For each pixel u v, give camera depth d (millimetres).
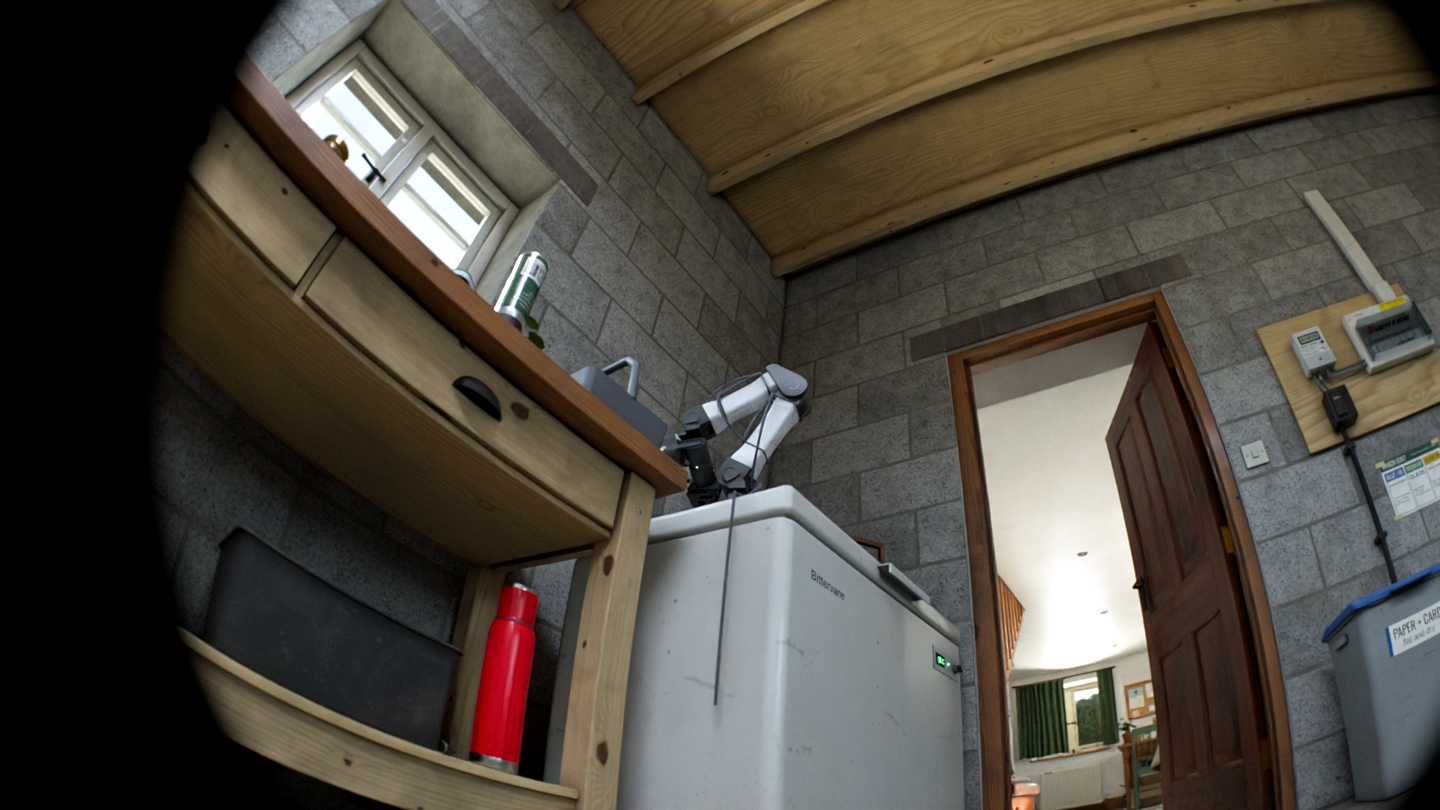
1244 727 1458
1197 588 1944
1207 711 1756
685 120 2697
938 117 2683
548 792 729
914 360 2705
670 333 2352
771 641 999
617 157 2286
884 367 2772
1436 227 1627
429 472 903
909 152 2847
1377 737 830
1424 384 1433
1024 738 7736
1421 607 893
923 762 1360
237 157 464
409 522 1077
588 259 2005
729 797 859
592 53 2247
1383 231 1795
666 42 2358
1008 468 3703
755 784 855
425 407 768
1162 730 2101
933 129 2737
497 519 1025
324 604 577
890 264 3147
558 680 1169
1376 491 1420
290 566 542
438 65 1510
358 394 733
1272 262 2052
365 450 858
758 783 854
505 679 821
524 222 1887
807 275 3434
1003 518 4217
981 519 2180
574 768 810
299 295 584
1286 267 2004
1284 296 1954
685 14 2253
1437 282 1546
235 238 480
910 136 2774
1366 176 1951
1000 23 2267
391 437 822
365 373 695
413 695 662
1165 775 1986
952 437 2398
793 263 3274
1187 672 1952
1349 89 2036
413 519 1063
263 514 815
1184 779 1807
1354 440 1547
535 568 1488
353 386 718
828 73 2516
